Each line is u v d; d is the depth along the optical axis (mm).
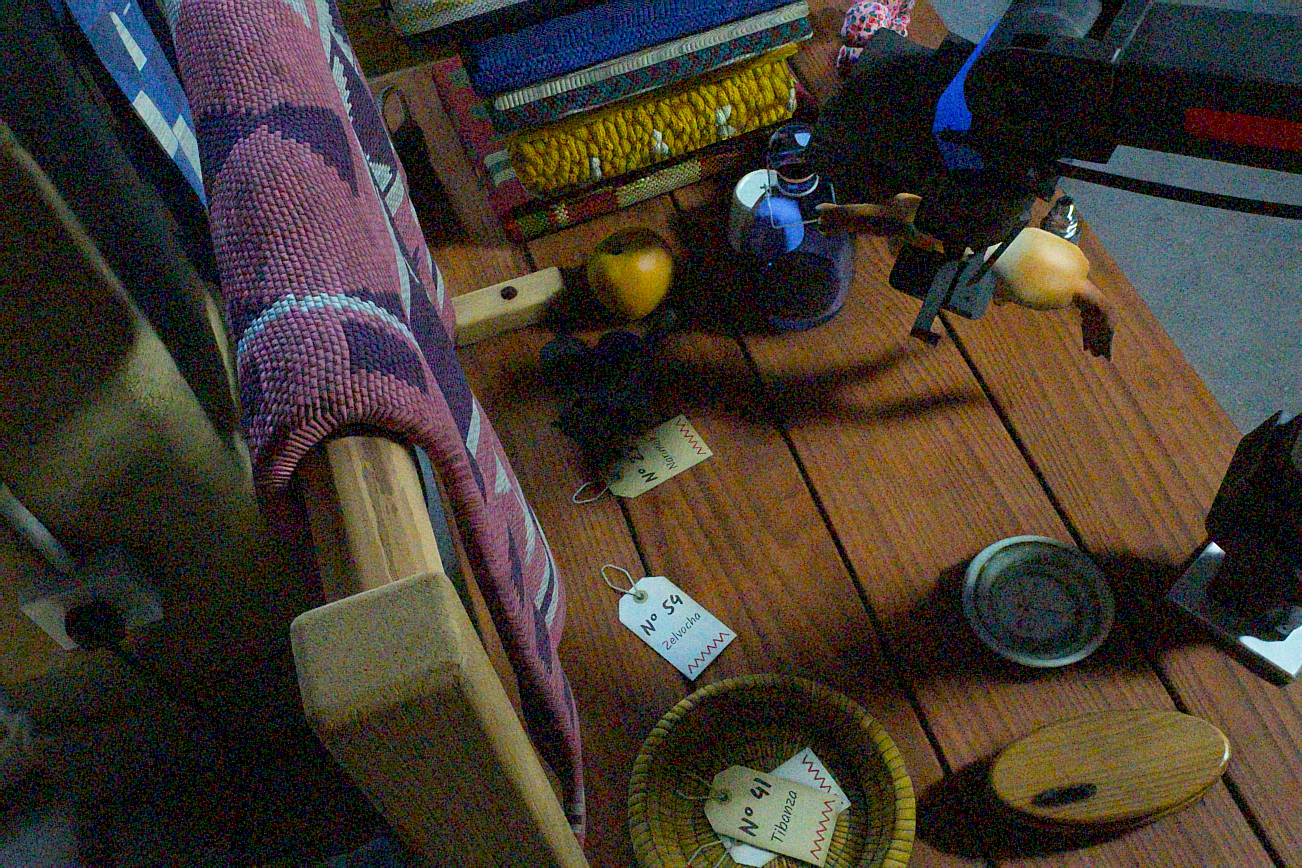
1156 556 944
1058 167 654
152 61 951
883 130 714
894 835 825
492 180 1161
